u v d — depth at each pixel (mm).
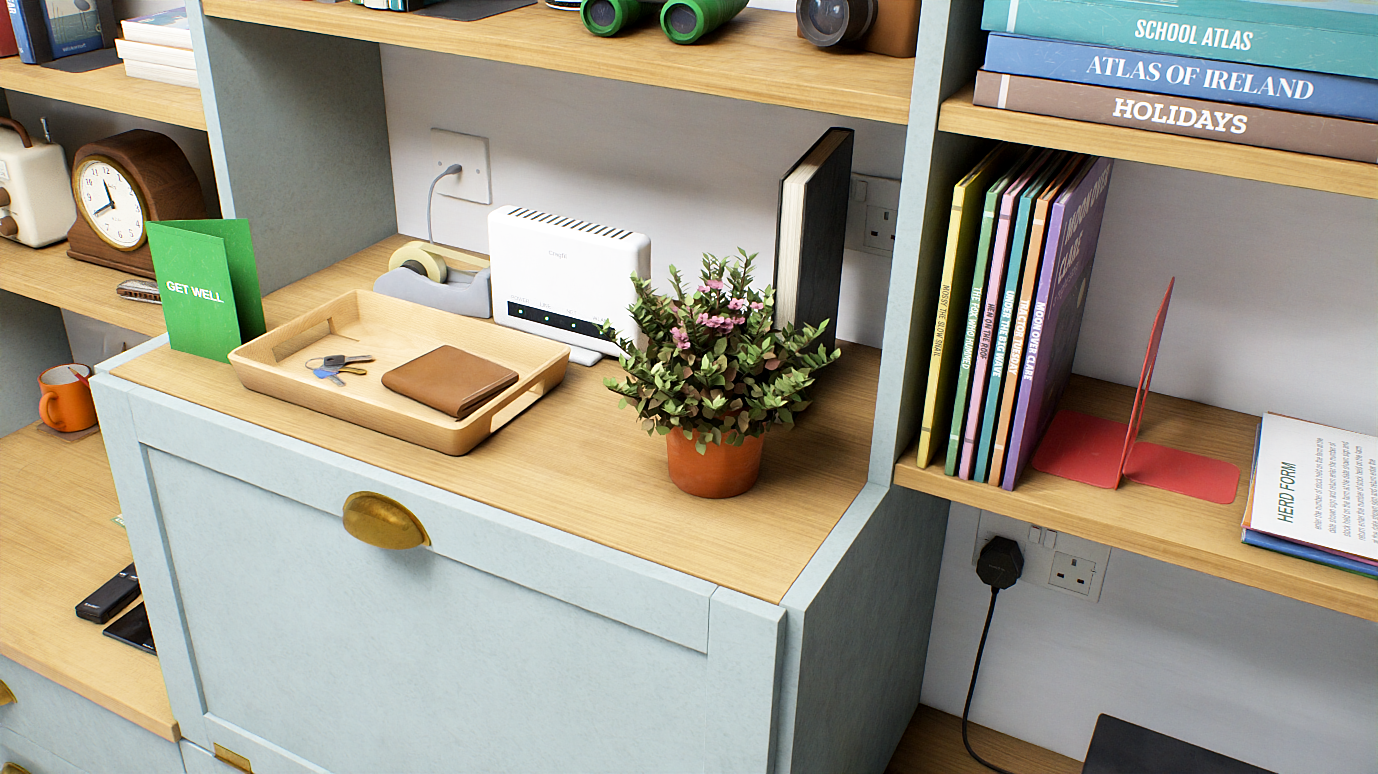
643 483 1076
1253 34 795
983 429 1018
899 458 1075
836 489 1074
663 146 1355
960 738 1463
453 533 1056
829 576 962
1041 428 1103
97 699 1521
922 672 1483
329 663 1258
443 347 1257
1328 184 805
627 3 1086
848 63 1018
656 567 970
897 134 1215
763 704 959
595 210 1438
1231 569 956
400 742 1256
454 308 1377
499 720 1155
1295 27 781
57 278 1636
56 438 2041
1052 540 1315
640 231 1420
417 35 1122
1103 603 1331
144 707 1482
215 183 1749
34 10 1453
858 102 941
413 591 1133
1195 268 1130
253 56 1316
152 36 1398
